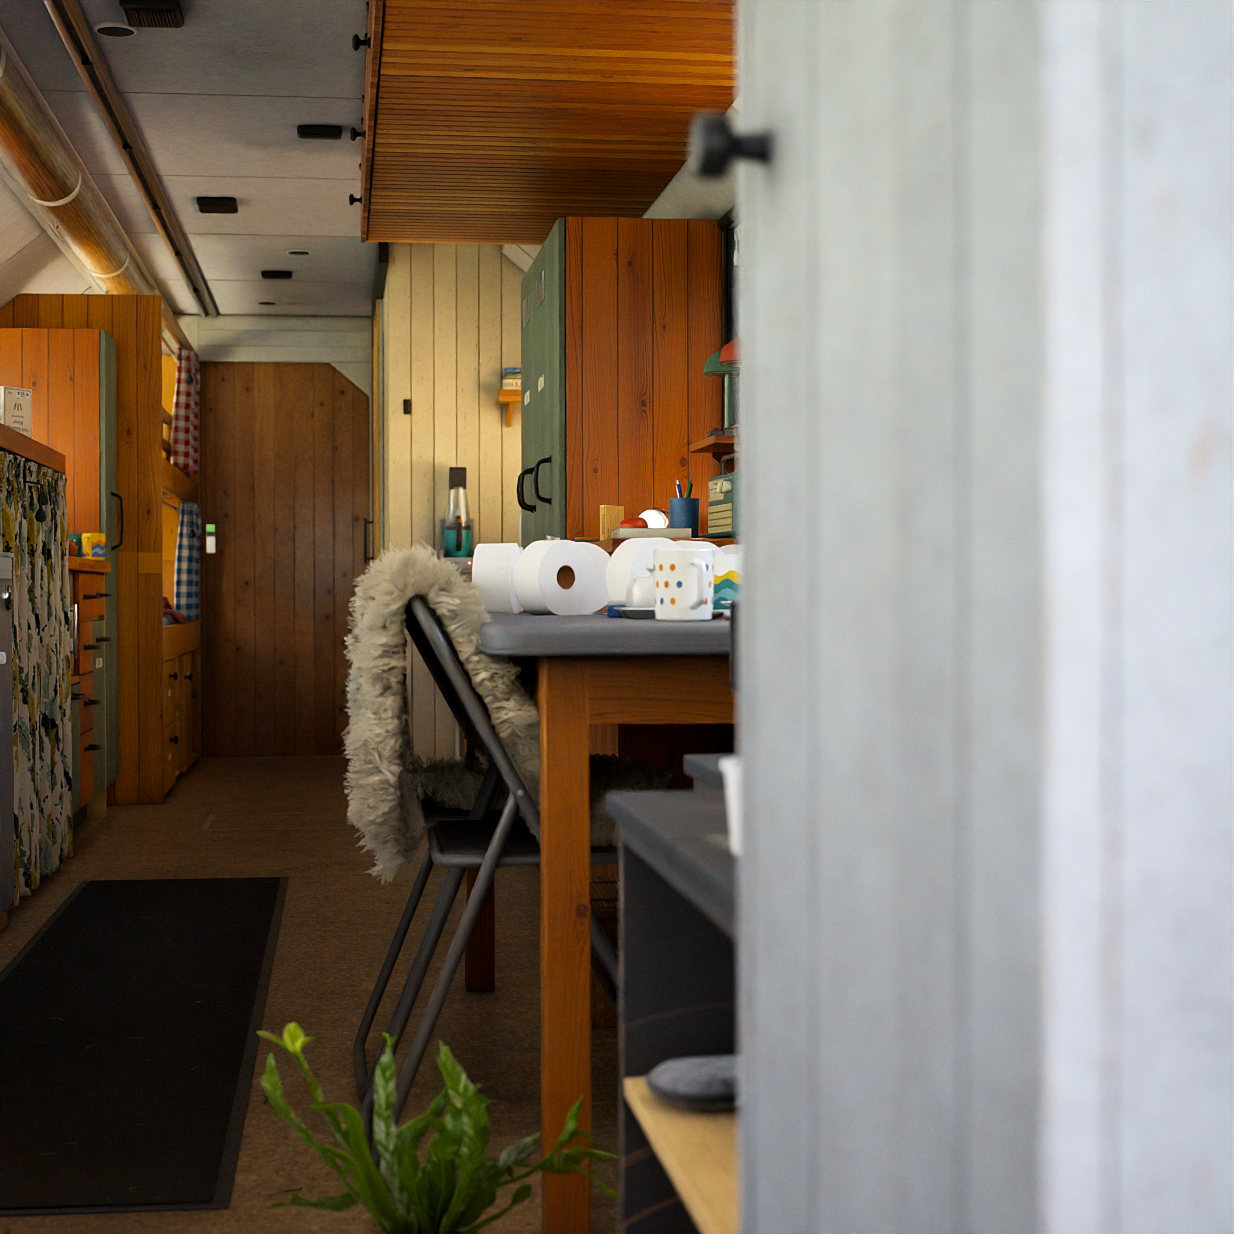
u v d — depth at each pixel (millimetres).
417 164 4833
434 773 3207
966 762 643
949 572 661
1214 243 575
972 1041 637
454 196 5229
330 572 9391
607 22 3631
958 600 651
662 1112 1548
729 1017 1673
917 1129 699
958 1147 652
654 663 2387
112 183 6280
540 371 5415
